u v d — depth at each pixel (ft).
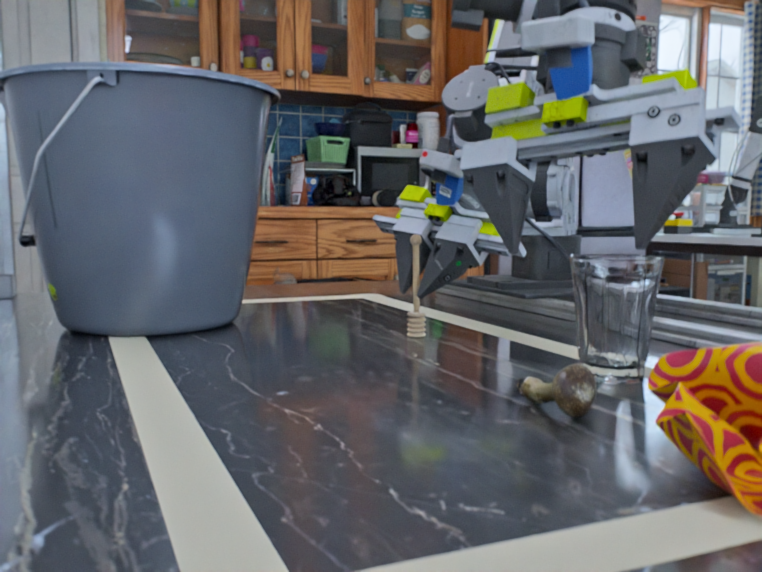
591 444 1.319
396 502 1.049
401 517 0.997
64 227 2.355
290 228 8.319
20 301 3.497
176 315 2.471
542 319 2.923
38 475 1.155
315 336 2.497
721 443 1.177
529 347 2.296
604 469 1.188
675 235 7.928
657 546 0.908
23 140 2.373
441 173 2.355
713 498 1.067
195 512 1.011
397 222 2.606
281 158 10.153
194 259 2.447
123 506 1.033
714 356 1.245
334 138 9.444
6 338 2.443
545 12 1.412
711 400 1.266
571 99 1.543
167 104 2.281
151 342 2.372
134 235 2.339
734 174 8.305
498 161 1.681
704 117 1.401
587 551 0.894
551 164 3.351
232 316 2.701
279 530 0.955
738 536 0.937
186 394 1.682
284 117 10.110
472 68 2.466
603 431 1.399
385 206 9.000
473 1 1.651
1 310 3.164
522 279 3.441
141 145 2.279
